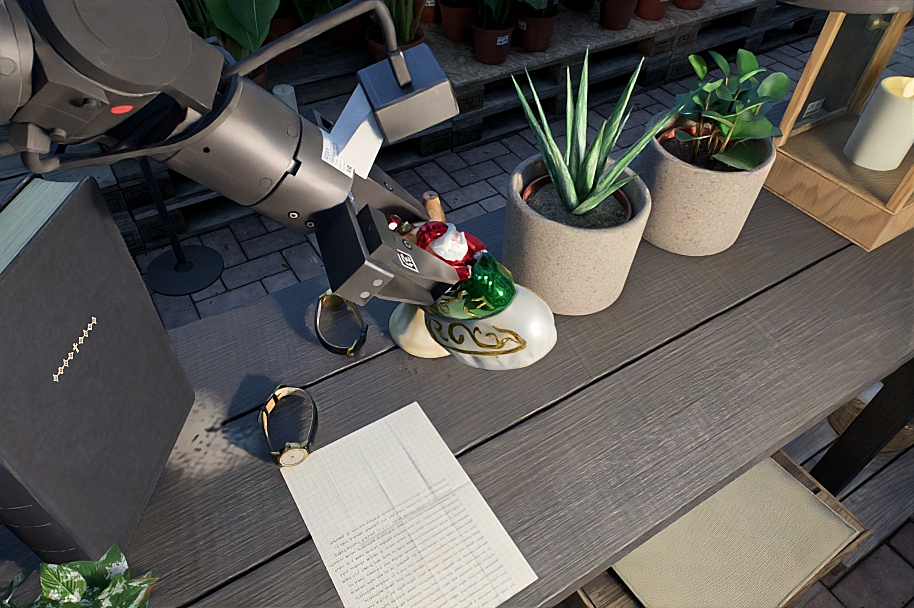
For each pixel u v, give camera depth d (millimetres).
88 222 386
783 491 1069
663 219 687
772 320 641
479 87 2447
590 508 493
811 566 1008
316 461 514
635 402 565
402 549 466
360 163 344
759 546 1001
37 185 379
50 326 359
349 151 336
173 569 452
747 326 634
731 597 948
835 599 1395
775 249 719
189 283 1996
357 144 334
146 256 2096
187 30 276
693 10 2921
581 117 595
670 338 621
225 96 288
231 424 536
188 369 575
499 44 2414
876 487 1475
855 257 713
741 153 631
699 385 580
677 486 508
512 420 547
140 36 257
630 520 487
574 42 2649
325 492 495
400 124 324
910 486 1480
